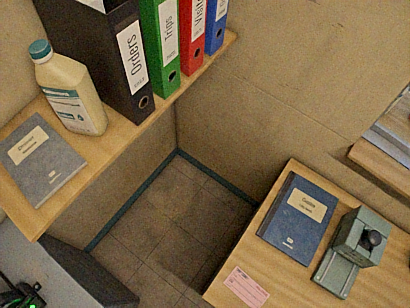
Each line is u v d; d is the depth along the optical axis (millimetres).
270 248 956
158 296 1512
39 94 702
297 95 889
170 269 1590
